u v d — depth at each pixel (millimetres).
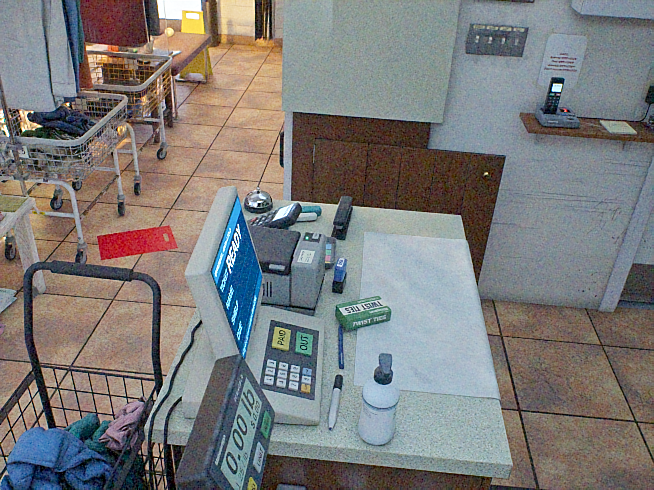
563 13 2297
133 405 1434
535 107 2490
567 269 2876
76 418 2246
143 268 3073
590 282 2903
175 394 1163
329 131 2566
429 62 2355
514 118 2521
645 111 2462
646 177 2591
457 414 1157
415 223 1769
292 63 2398
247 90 5500
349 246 1644
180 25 6885
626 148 2533
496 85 2457
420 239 1691
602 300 2932
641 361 2673
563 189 2667
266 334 1254
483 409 1171
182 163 4135
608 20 2296
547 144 2567
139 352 2558
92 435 1457
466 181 2574
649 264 2916
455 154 2513
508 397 2448
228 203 1120
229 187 1175
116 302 2832
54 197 3481
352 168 2595
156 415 1117
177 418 1114
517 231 2793
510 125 2537
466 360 1283
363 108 2462
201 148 4368
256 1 6316
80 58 2750
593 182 2638
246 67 6096
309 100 2464
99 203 3612
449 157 2523
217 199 1139
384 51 2348
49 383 2384
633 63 2369
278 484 1156
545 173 2635
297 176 2686
